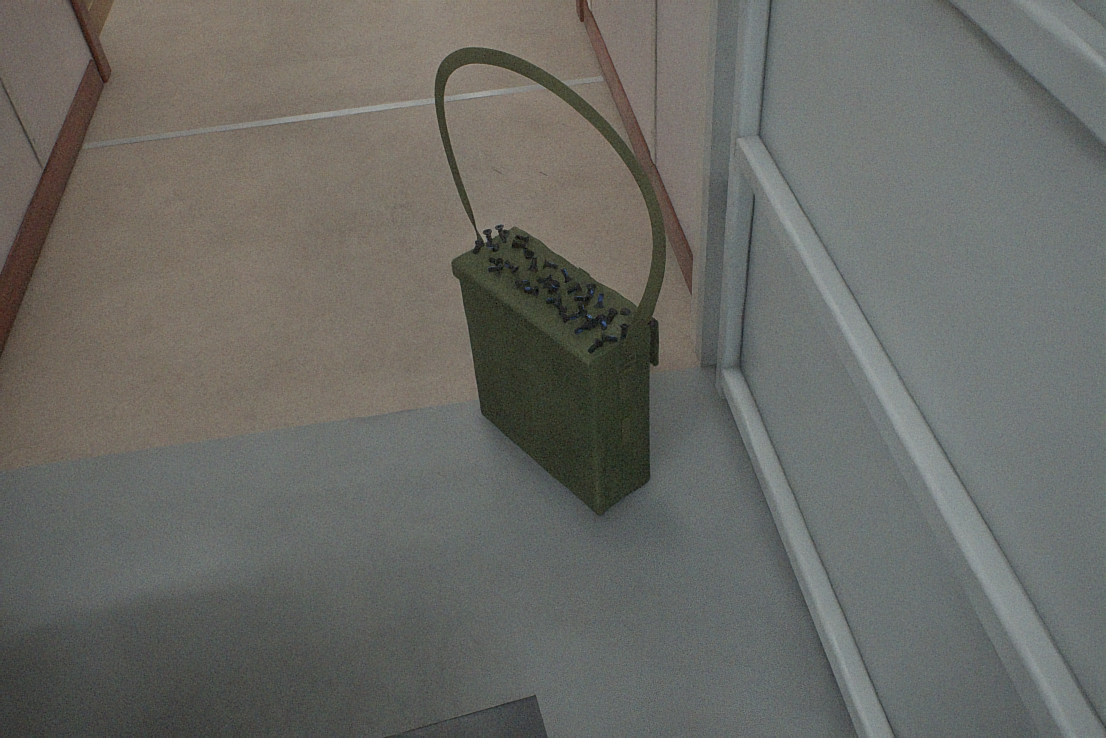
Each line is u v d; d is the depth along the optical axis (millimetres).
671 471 1276
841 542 959
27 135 1746
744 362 1222
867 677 929
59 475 1342
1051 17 476
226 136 1971
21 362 1516
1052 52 473
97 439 1386
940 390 699
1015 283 582
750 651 1085
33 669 1128
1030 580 614
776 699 1043
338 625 1143
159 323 1562
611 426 1136
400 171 1836
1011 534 629
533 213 1710
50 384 1475
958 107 617
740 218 1089
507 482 1281
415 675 1091
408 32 2257
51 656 1139
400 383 1427
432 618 1142
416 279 1599
